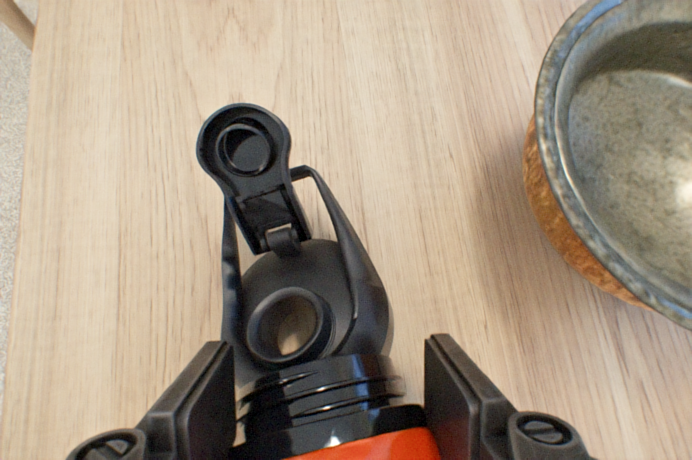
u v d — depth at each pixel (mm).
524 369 157
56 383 152
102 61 188
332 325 121
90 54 189
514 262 168
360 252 136
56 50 189
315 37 194
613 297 165
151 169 175
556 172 110
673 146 162
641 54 152
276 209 136
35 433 148
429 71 191
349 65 191
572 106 159
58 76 186
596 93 161
